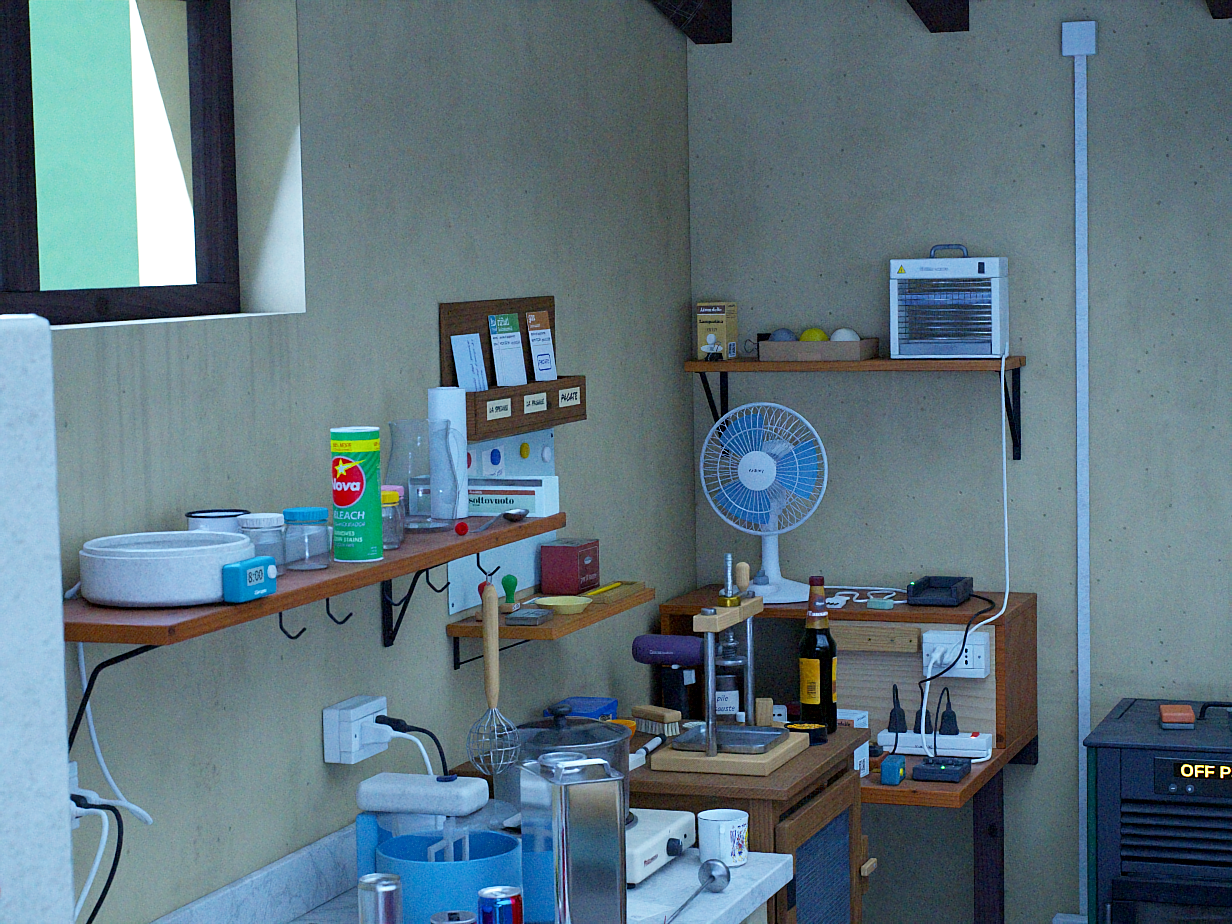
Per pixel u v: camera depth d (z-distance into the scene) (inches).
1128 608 201.48
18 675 70.76
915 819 209.06
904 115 204.30
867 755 184.45
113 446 127.98
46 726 72.09
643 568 201.76
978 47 201.75
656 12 203.24
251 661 141.62
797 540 210.51
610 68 193.63
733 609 165.37
